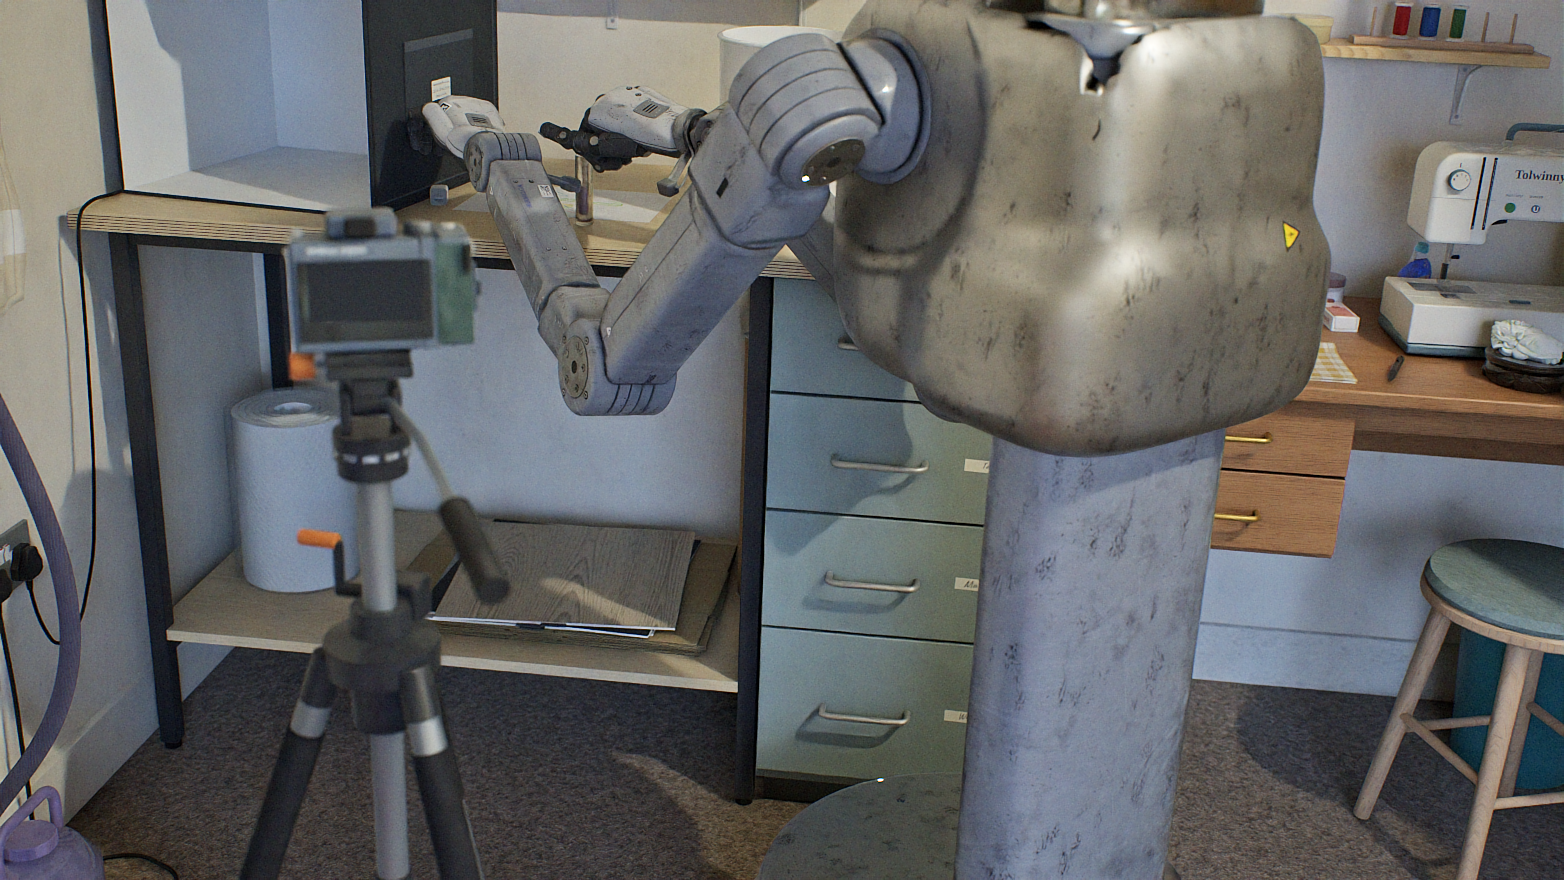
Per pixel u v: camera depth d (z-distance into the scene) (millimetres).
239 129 2728
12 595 2324
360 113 2779
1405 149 2726
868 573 2428
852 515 2407
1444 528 2937
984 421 1515
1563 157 2385
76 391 2452
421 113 2321
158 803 2553
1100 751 1704
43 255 2336
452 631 2648
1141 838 1801
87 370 2396
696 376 3003
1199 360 1502
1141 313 1440
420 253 1160
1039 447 1486
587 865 2444
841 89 1504
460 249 1166
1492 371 2345
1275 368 1581
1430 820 2652
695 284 1684
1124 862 1794
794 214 1602
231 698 2865
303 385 3100
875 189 1640
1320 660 3033
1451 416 2345
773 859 1995
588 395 1854
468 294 1177
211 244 2398
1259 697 3017
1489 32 2650
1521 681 2327
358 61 2749
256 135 2777
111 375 2550
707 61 2809
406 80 2398
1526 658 2319
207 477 2909
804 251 2154
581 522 3129
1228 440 2328
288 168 2662
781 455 2381
